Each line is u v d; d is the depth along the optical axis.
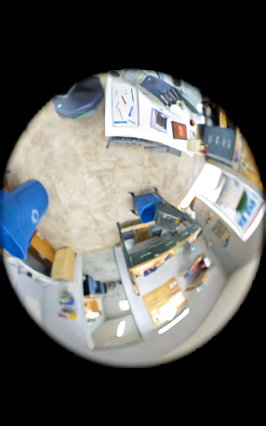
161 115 0.173
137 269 0.874
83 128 0.433
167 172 1.161
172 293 0.975
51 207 0.763
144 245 1.819
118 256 1.603
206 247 1.594
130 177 1.027
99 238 1.523
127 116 0.162
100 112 0.375
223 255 1.050
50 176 0.552
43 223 0.795
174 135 0.243
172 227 0.938
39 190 0.471
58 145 0.407
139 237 1.658
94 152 0.666
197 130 0.668
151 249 1.040
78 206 0.973
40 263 0.864
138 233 1.540
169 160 1.026
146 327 0.579
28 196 0.302
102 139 0.604
